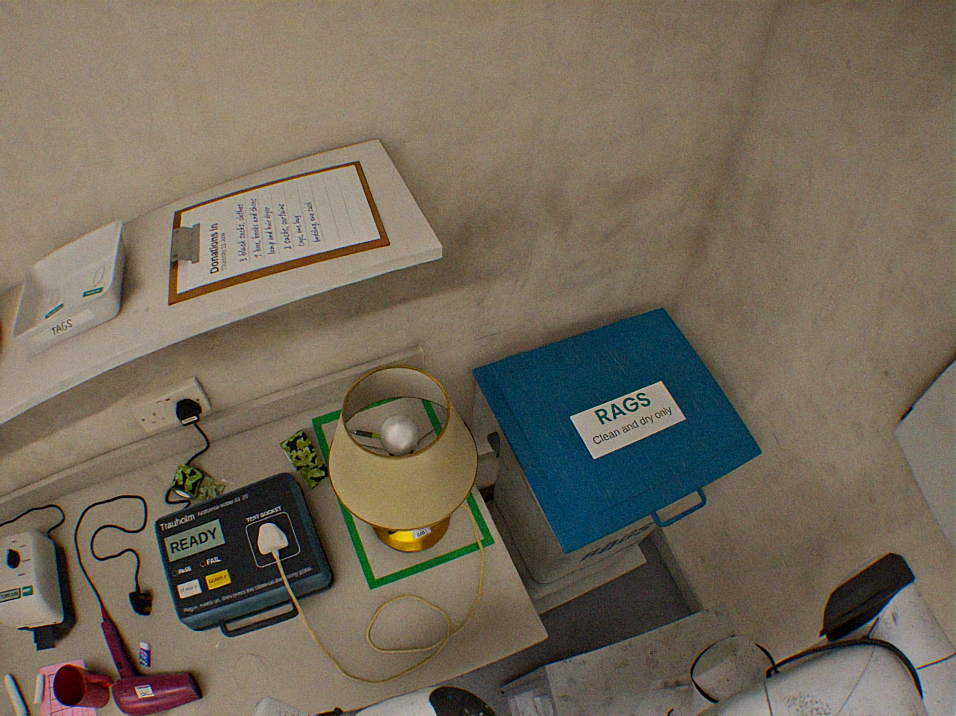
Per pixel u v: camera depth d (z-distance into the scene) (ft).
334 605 2.996
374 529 3.219
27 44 1.199
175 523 2.882
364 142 2.302
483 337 3.961
